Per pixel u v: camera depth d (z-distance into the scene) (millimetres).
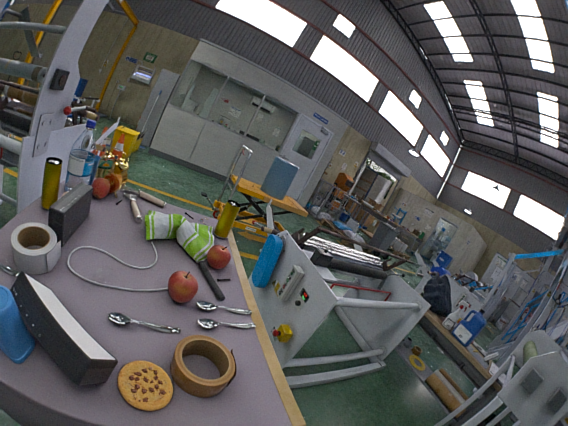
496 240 8519
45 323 154
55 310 189
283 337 1055
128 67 5154
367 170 12077
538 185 6757
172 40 5288
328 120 5130
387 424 993
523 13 2157
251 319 505
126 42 4597
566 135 3825
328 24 6597
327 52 7094
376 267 1768
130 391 205
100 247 434
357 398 1183
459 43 6013
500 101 6667
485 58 5509
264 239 3079
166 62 5554
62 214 326
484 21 3903
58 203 336
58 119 609
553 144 5008
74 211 383
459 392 1093
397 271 4991
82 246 392
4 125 590
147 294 408
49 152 632
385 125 9212
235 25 5801
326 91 7783
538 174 6784
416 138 10080
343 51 7232
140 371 244
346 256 1597
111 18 4083
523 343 710
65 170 851
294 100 4683
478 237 7766
